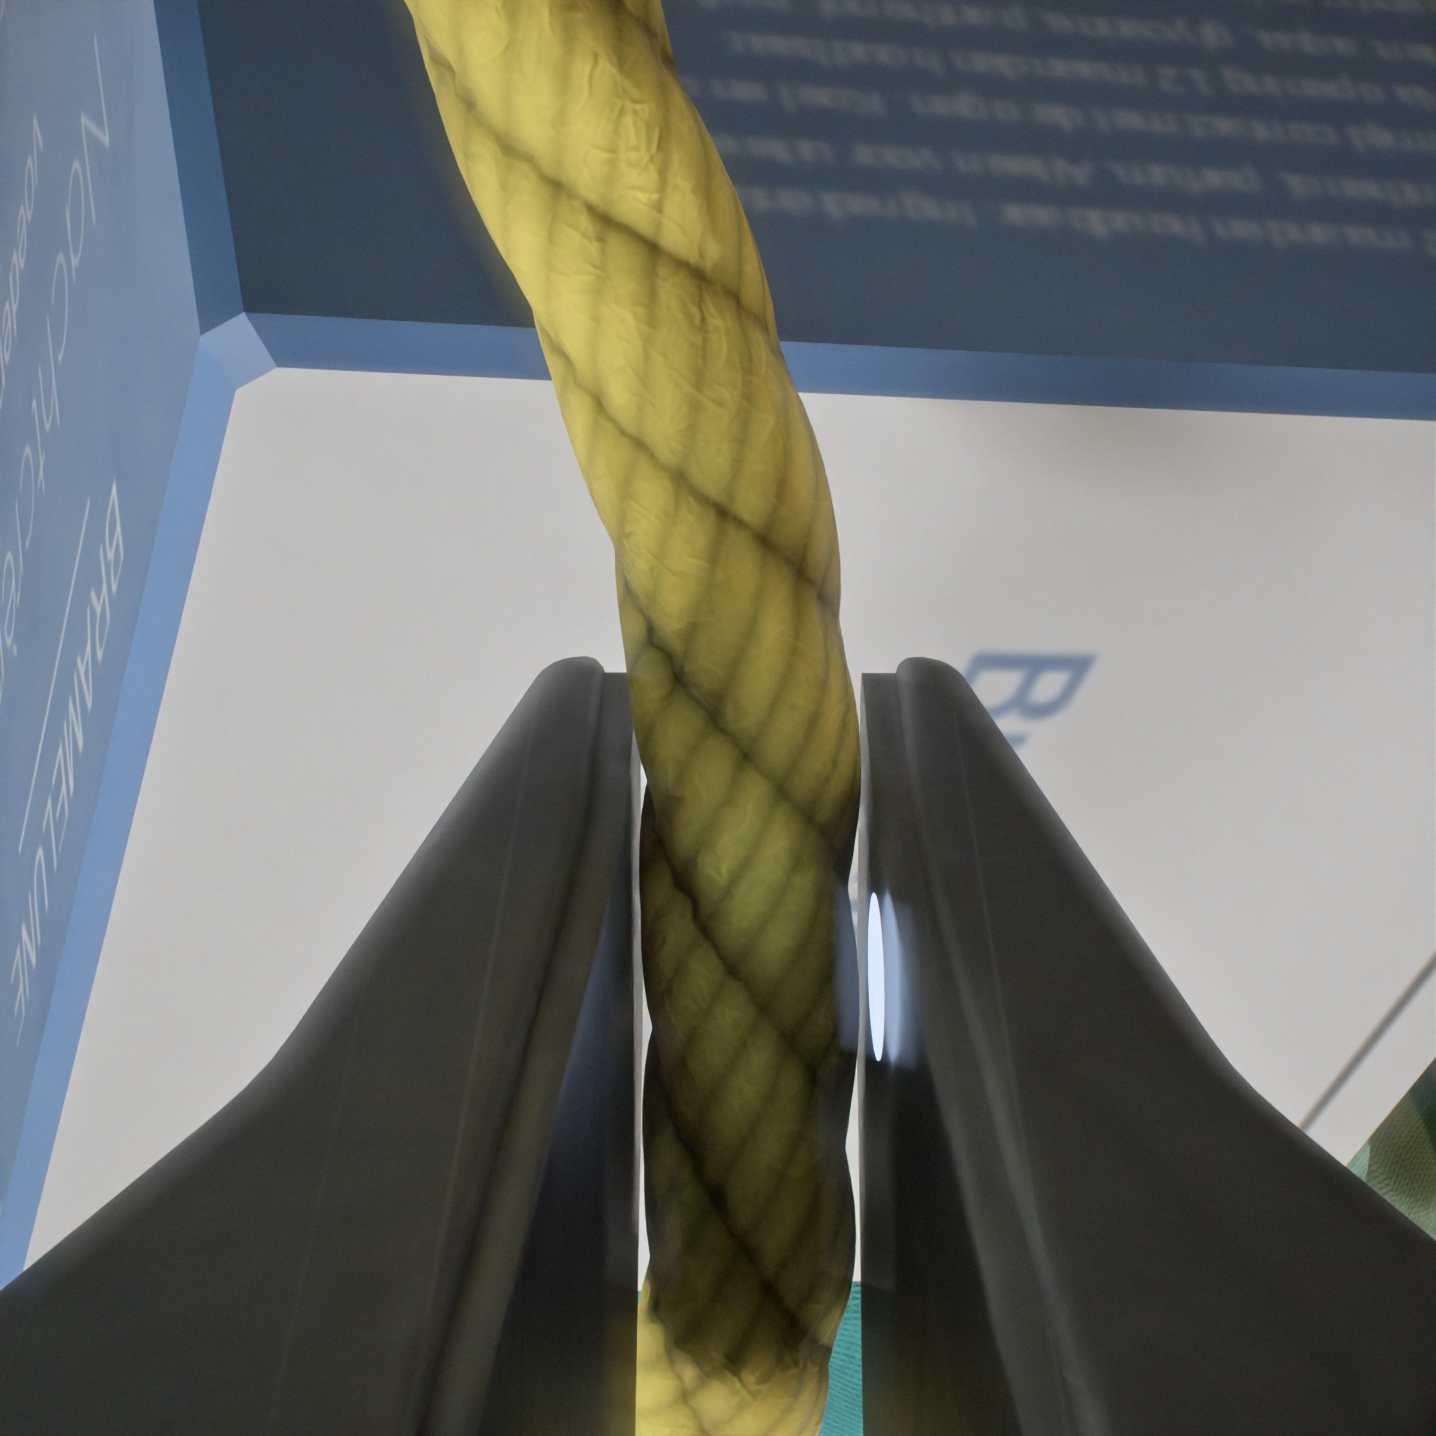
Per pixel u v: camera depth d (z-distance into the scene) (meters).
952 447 0.118
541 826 0.087
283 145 0.112
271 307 0.108
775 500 0.087
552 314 0.084
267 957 0.136
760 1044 0.093
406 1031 0.076
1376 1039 0.160
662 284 0.084
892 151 0.121
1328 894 0.148
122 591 0.122
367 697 0.123
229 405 0.109
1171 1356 0.063
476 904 0.082
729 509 0.086
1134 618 0.128
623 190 0.083
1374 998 0.157
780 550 0.087
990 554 0.123
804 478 0.087
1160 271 0.121
